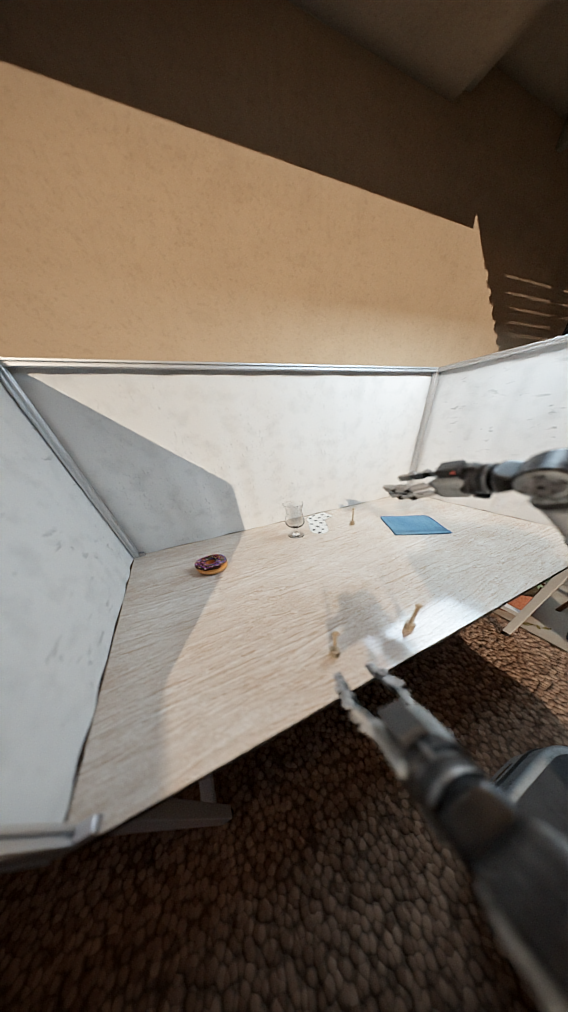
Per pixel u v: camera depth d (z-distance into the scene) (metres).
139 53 0.502
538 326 1.396
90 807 0.283
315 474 1.031
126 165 0.566
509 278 1.148
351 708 0.283
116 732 0.353
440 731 0.219
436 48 0.626
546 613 1.220
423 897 0.530
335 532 0.942
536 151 0.906
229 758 0.316
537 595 0.942
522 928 0.115
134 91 0.522
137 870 0.591
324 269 0.830
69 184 0.548
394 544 0.817
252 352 0.874
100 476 0.698
